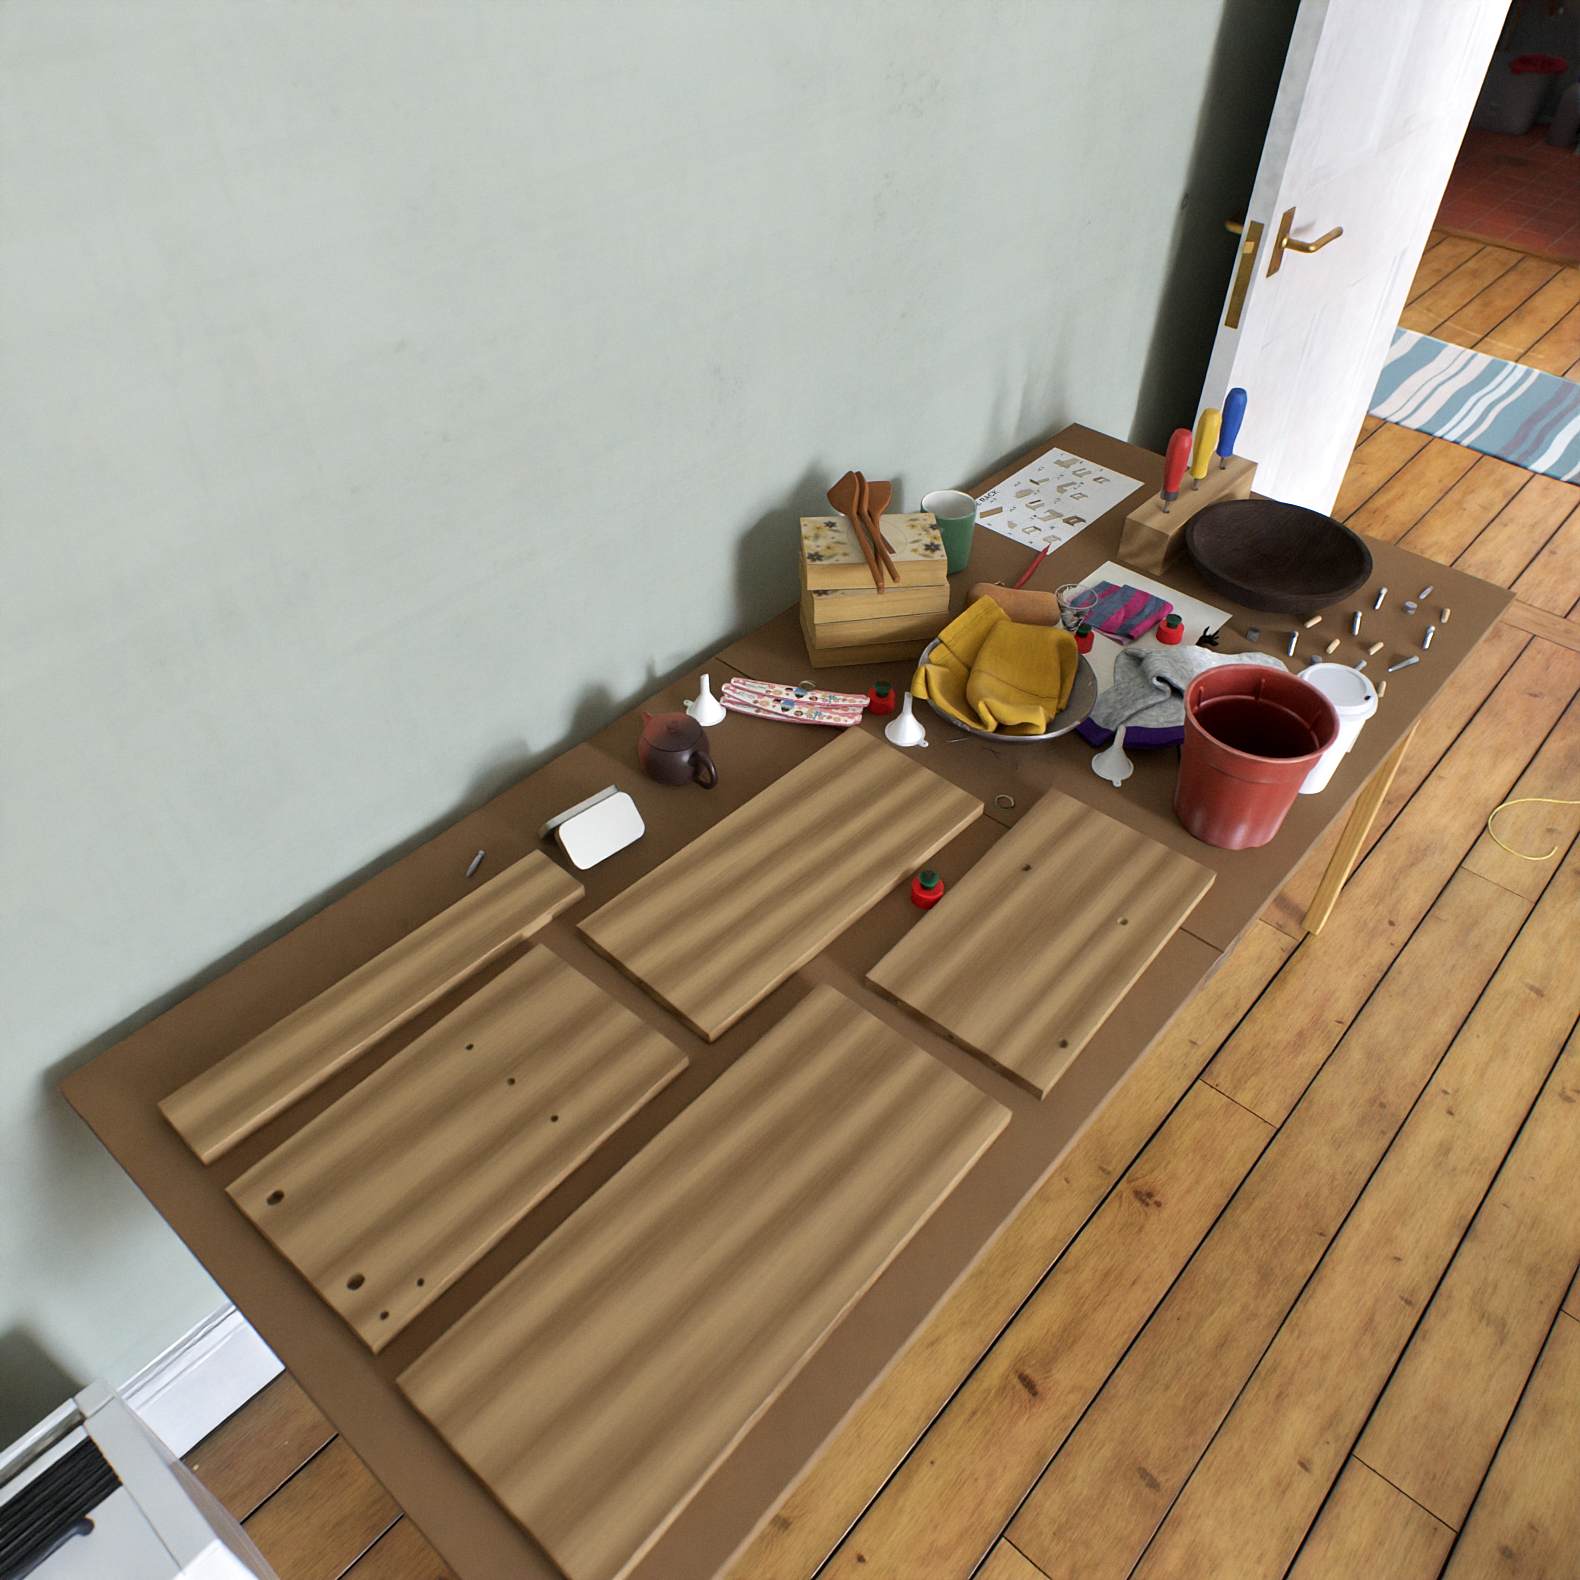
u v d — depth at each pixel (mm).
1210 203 2231
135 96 877
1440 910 2351
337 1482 1616
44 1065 1204
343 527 1174
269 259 1002
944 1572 1553
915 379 1783
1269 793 1353
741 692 1585
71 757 1075
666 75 1210
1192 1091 2058
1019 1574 1553
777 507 1677
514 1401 968
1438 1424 1688
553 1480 928
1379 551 1883
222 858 1249
